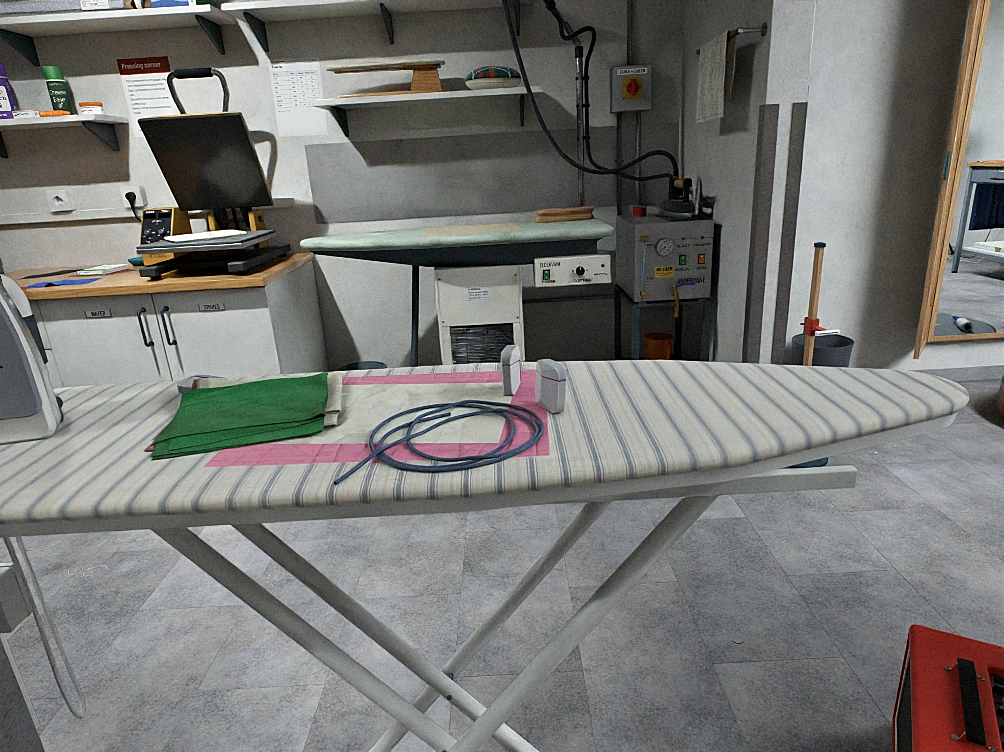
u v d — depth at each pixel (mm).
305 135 2675
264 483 579
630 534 2000
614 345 2777
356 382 829
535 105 2237
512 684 750
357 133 2676
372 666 1534
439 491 559
